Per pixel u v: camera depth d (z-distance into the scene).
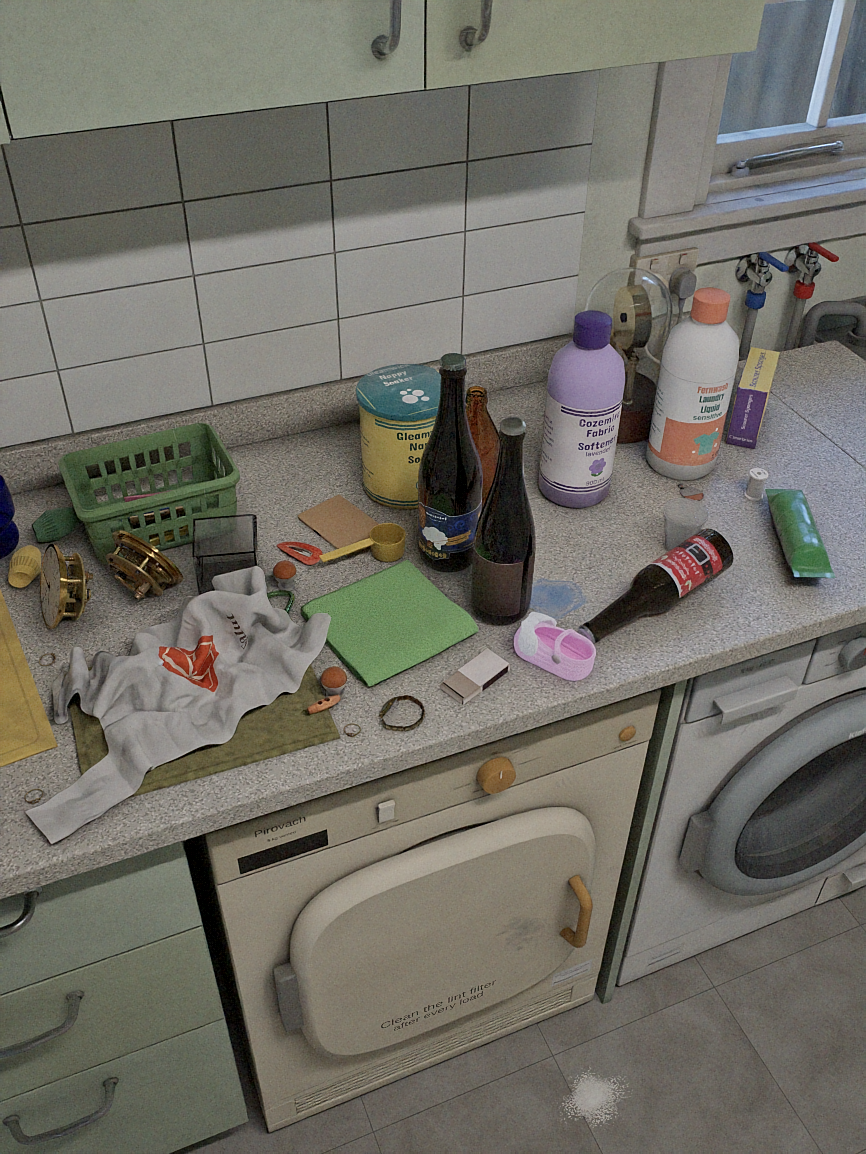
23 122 0.955
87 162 1.307
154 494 1.509
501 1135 1.758
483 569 1.282
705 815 1.633
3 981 1.222
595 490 1.501
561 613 1.355
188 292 1.459
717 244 1.748
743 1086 1.822
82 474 1.460
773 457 1.622
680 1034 1.890
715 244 1.747
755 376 1.606
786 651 1.452
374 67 1.045
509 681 1.266
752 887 1.779
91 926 1.223
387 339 1.627
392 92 1.067
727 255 1.771
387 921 1.409
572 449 1.453
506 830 1.411
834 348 1.877
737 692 1.465
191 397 1.558
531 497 1.540
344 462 1.600
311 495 1.538
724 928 1.963
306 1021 1.497
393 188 1.482
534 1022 1.881
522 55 1.096
